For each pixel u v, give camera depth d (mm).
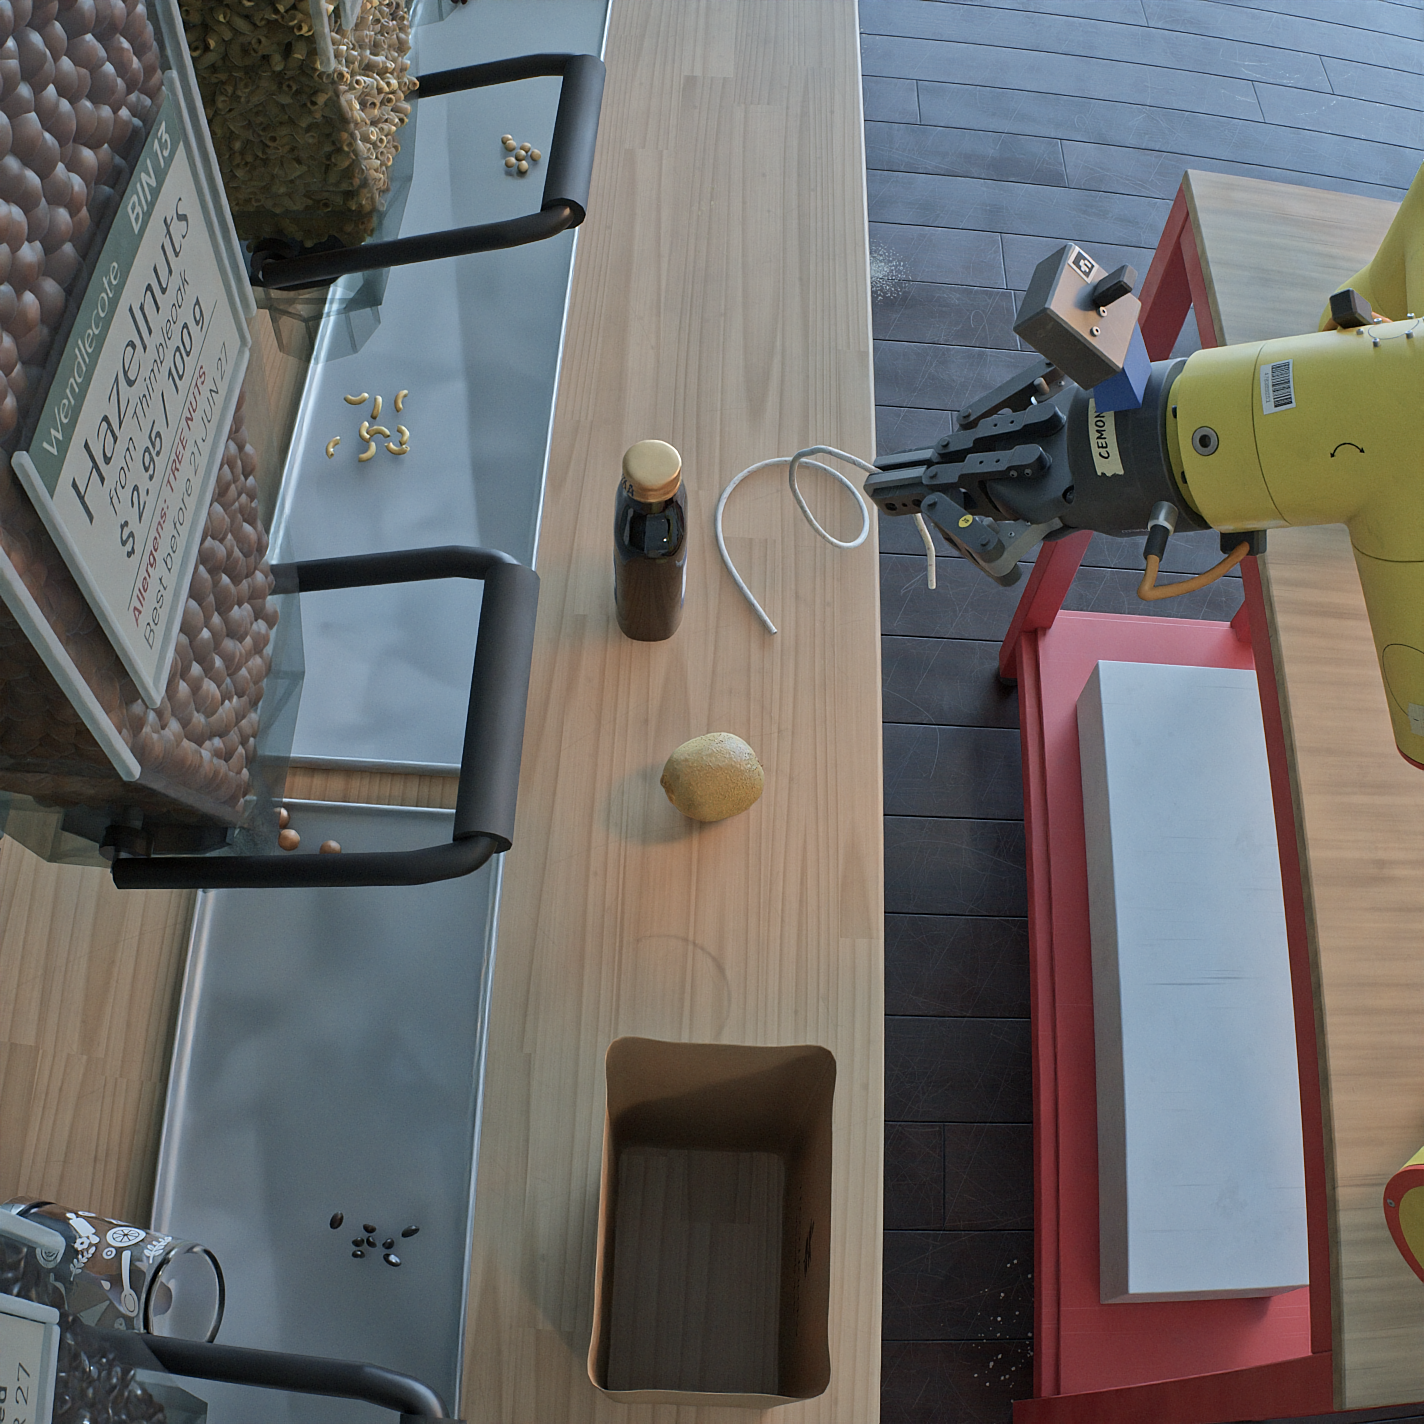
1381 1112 822
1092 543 2050
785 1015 804
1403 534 547
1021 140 2446
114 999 787
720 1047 578
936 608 1988
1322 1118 834
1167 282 1273
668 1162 763
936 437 2124
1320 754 935
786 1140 736
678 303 1040
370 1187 745
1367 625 984
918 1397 1513
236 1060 773
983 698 1927
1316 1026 860
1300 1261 1354
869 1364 715
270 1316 708
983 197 2370
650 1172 760
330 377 994
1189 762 1614
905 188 2369
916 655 1953
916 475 710
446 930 815
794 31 1197
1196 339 2245
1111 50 2592
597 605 920
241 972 797
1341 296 562
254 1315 708
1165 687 1657
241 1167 745
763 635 915
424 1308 716
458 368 1001
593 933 822
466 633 904
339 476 955
